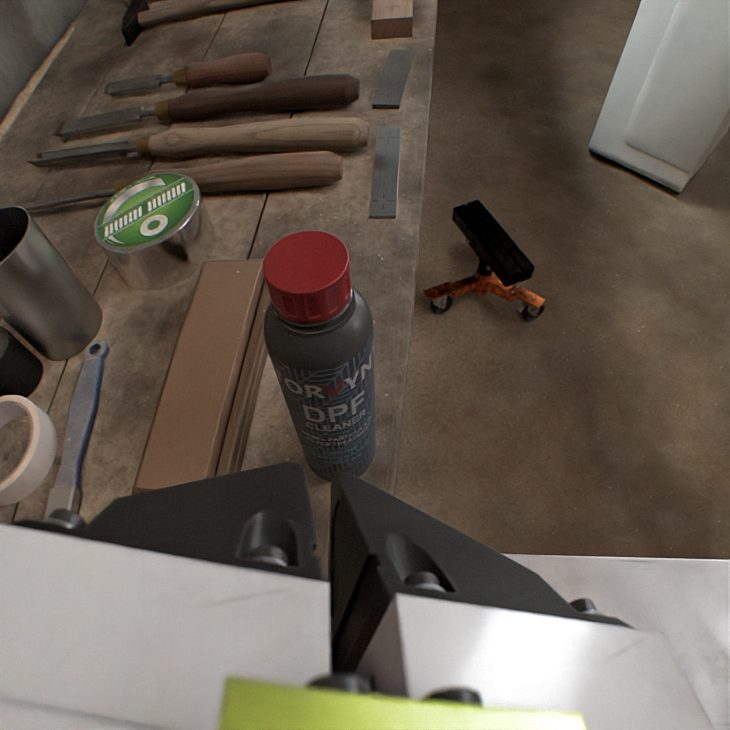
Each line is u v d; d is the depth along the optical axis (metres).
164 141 0.439
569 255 1.364
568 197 1.432
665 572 0.276
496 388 1.275
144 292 0.408
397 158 0.405
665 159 1.287
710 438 1.140
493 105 1.616
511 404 1.255
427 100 0.432
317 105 0.441
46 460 0.363
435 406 1.287
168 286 0.403
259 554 0.061
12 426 0.390
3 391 0.379
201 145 0.435
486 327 1.333
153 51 0.549
